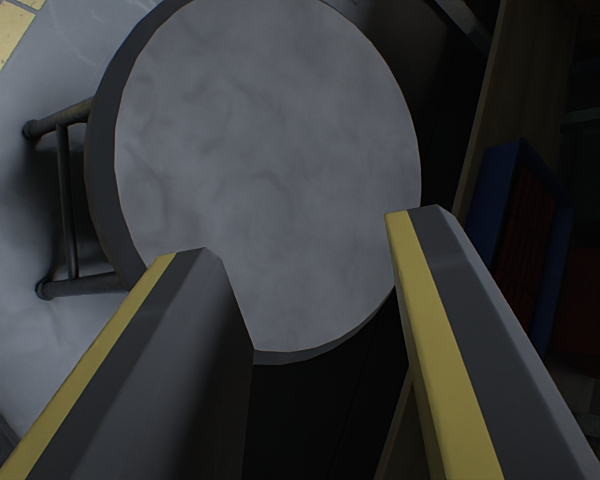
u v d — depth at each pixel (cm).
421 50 123.7
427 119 123.7
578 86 152.2
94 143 29.7
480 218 95.3
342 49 40.8
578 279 129.9
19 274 68.1
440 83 127.7
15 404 66.7
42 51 70.7
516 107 112.9
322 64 39.3
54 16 71.7
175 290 5.7
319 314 38.4
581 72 146.0
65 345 71.6
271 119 36.1
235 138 34.3
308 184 37.8
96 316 74.7
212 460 5.1
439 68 127.8
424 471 89.4
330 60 39.9
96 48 75.7
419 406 5.4
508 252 94.7
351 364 105.7
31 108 69.7
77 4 73.8
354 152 40.9
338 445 102.8
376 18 114.2
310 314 37.8
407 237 5.6
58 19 72.1
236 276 34.1
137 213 30.2
